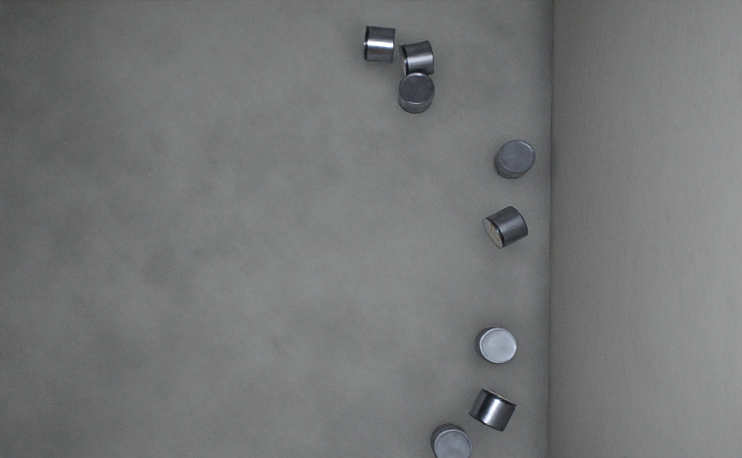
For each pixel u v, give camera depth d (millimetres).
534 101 1071
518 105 1070
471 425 996
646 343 645
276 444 991
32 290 1023
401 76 1076
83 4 1092
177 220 1040
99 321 1016
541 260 1033
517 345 1014
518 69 1079
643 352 651
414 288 1026
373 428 995
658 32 653
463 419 998
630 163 709
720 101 526
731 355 492
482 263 1032
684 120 587
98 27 1086
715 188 527
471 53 1082
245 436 993
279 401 1000
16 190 1046
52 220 1039
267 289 1025
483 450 991
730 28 516
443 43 1085
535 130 1064
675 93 608
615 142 757
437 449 944
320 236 1037
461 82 1075
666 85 628
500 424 942
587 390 812
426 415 998
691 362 552
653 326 630
